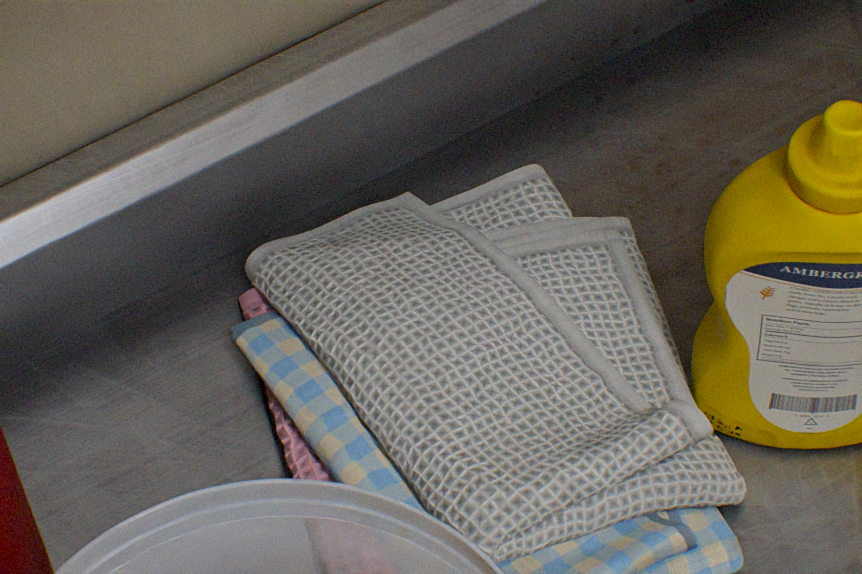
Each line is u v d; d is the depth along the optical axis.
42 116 0.978
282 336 1.007
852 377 0.945
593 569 0.924
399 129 1.066
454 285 0.995
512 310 0.989
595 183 1.078
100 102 0.991
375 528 0.780
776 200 0.877
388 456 0.960
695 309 1.034
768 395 0.959
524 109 1.104
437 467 0.934
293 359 0.994
